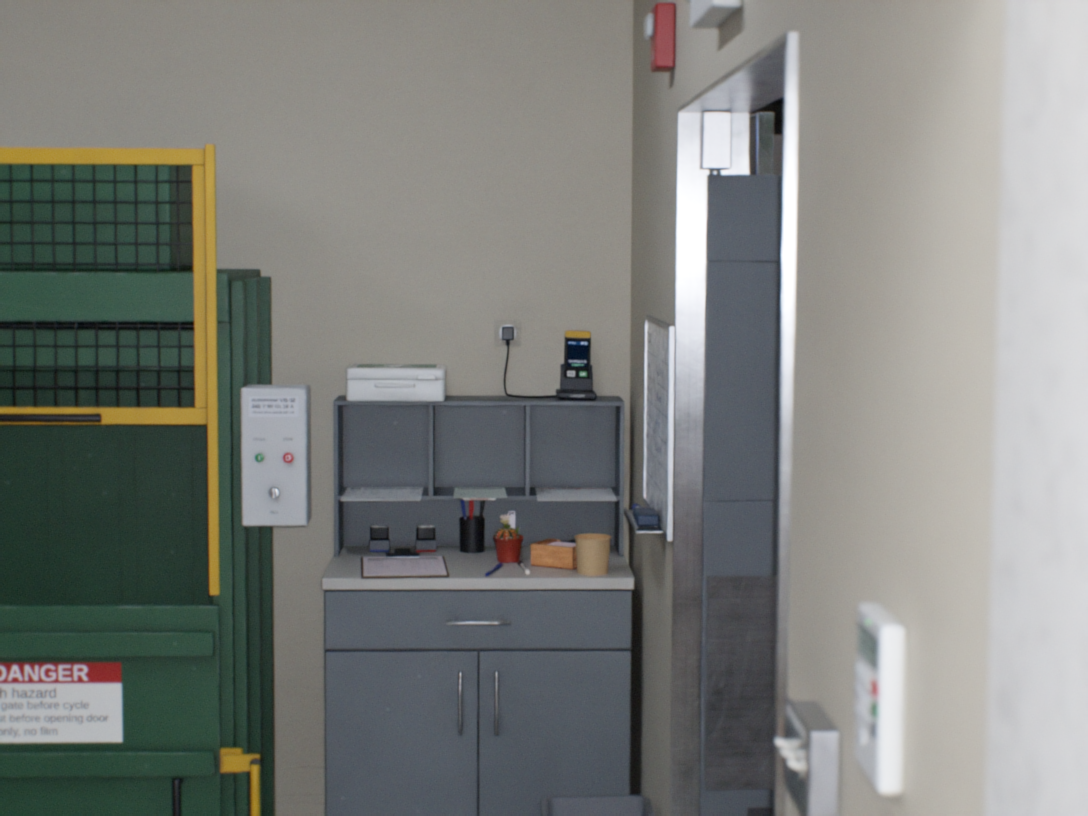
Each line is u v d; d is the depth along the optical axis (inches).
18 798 179.77
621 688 189.39
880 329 76.18
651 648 180.20
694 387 152.80
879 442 76.32
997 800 58.25
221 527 179.43
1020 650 55.78
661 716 169.89
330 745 188.82
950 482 64.68
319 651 208.99
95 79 202.76
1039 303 53.95
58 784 179.80
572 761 189.85
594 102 204.89
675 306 152.49
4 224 183.24
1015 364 56.37
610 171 205.59
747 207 150.20
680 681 154.85
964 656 62.74
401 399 198.52
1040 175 53.88
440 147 204.71
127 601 203.34
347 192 204.76
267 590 202.72
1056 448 52.31
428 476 207.11
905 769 71.49
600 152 205.37
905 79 71.74
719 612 152.75
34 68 202.43
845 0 83.74
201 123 203.56
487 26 203.77
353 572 190.88
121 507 202.45
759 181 150.12
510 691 189.01
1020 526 55.81
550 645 188.75
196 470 202.40
